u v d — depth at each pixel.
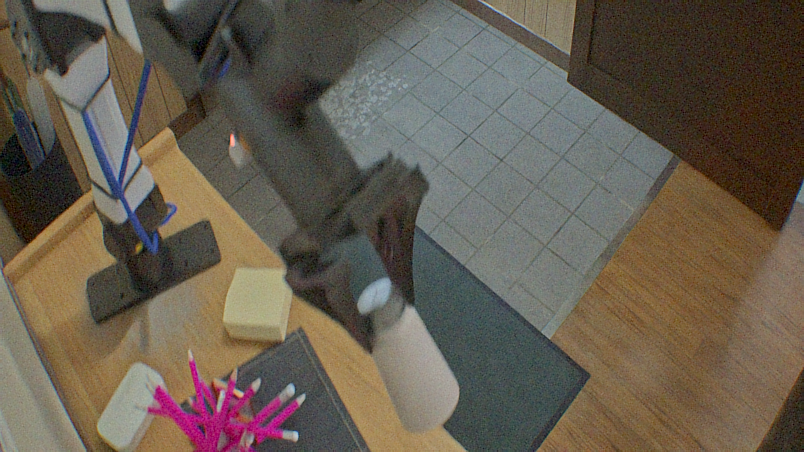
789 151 1.812
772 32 1.686
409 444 0.727
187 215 0.936
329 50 0.387
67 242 0.918
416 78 2.484
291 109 0.413
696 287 1.892
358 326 0.487
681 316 1.840
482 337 1.836
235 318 0.797
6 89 1.462
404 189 0.444
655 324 1.830
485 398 1.729
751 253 1.948
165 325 0.829
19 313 0.821
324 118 0.456
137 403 0.745
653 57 2.079
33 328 0.831
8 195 1.886
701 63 1.941
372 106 2.406
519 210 2.097
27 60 0.578
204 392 0.728
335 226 0.420
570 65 2.369
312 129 0.444
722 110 1.963
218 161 2.289
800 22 1.594
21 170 1.780
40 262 0.898
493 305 1.894
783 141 1.828
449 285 1.941
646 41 2.069
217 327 0.826
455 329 1.855
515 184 2.160
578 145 2.248
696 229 2.016
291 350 0.802
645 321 1.839
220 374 0.787
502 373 1.769
